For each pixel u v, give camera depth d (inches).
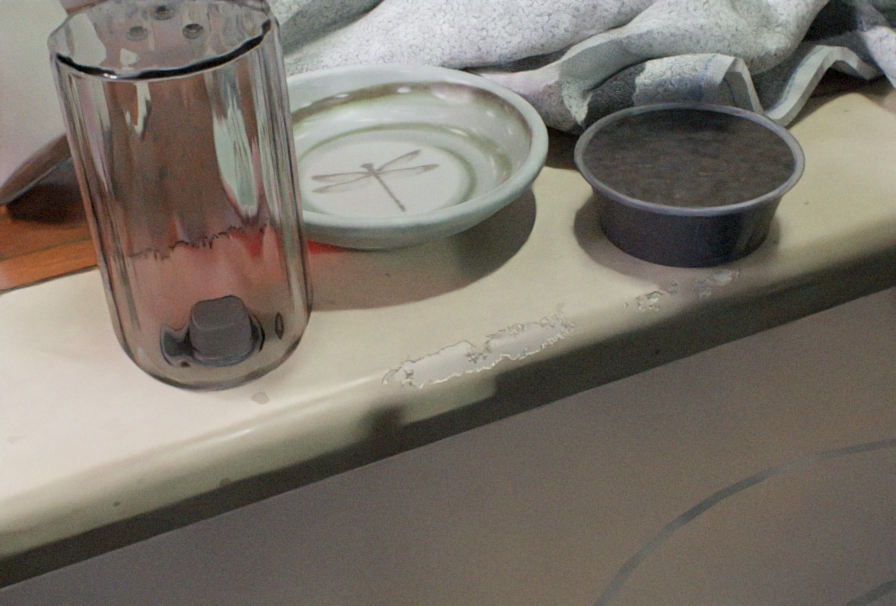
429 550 10.53
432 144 15.62
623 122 14.86
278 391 12.53
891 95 16.88
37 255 14.59
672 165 14.03
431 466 11.33
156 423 12.23
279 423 12.38
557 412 11.84
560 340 13.31
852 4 16.55
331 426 12.58
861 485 10.90
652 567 10.27
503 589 10.16
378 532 10.72
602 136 14.62
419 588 10.20
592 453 11.37
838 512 10.66
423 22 16.44
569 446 11.46
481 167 15.08
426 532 10.69
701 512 10.73
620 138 14.56
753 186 13.59
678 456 11.29
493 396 13.27
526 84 15.75
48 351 13.23
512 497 10.98
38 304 13.92
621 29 15.17
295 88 15.78
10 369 13.01
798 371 12.15
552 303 13.49
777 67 16.65
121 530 12.14
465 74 15.85
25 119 13.98
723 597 9.99
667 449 11.37
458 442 11.57
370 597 10.15
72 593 10.33
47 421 12.33
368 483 11.20
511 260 14.18
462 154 15.38
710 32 15.14
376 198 14.64
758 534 10.50
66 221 15.16
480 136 15.51
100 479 11.84
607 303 13.53
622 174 13.92
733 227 13.51
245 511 10.99
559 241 14.44
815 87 17.16
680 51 15.20
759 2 16.15
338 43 16.98
